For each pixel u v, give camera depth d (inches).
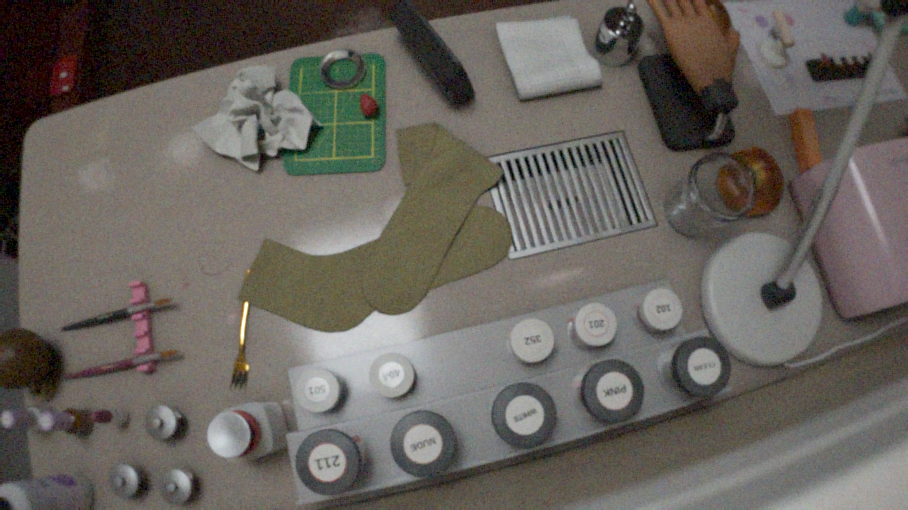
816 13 29.79
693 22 24.90
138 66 61.90
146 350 22.53
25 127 54.21
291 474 21.96
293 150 26.03
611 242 25.18
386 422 20.54
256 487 21.75
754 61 28.39
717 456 13.90
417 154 26.10
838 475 1.99
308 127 25.19
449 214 25.15
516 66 27.02
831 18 29.76
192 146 26.17
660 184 26.09
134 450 21.96
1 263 25.37
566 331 23.80
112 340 23.32
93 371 22.39
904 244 21.15
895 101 28.25
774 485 2.18
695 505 2.30
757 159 25.71
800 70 28.39
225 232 24.93
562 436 20.51
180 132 26.39
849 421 2.72
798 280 23.81
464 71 24.16
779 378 23.46
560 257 24.92
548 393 20.97
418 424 18.61
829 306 24.49
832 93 28.04
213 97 26.99
